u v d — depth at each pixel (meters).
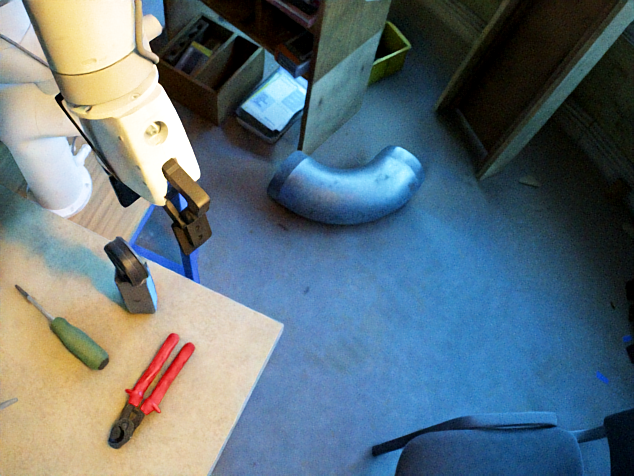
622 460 1.312
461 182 2.225
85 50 0.440
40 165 1.061
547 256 2.145
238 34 2.173
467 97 2.268
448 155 2.263
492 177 2.246
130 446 0.967
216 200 2.106
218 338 1.052
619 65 2.004
